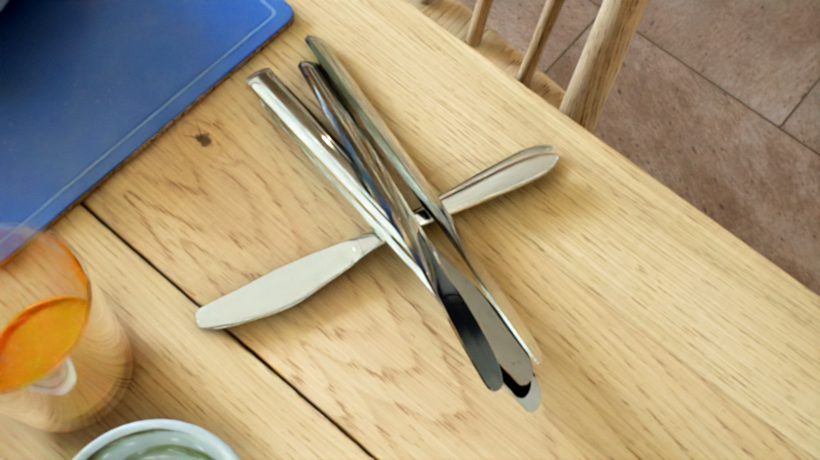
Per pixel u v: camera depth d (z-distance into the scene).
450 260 0.531
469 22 0.953
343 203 0.543
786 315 0.521
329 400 0.502
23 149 0.547
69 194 0.537
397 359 0.510
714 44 1.485
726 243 0.537
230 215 0.540
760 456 0.493
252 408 0.500
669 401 0.503
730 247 0.536
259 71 0.559
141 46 0.573
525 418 0.499
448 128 0.562
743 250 0.535
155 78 0.565
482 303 0.488
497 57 0.938
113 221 0.538
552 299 0.524
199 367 0.508
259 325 0.517
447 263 0.499
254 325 0.517
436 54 0.580
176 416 0.498
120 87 0.563
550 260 0.532
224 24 0.579
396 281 0.527
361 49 0.581
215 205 0.542
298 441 0.494
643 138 1.423
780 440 0.496
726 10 1.508
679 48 1.482
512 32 1.490
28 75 0.565
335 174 0.524
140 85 0.563
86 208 0.549
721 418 0.500
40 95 0.560
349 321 0.518
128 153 0.547
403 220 0.495
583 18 1.500
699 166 1.407
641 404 0.503
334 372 0.507
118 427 0.496
